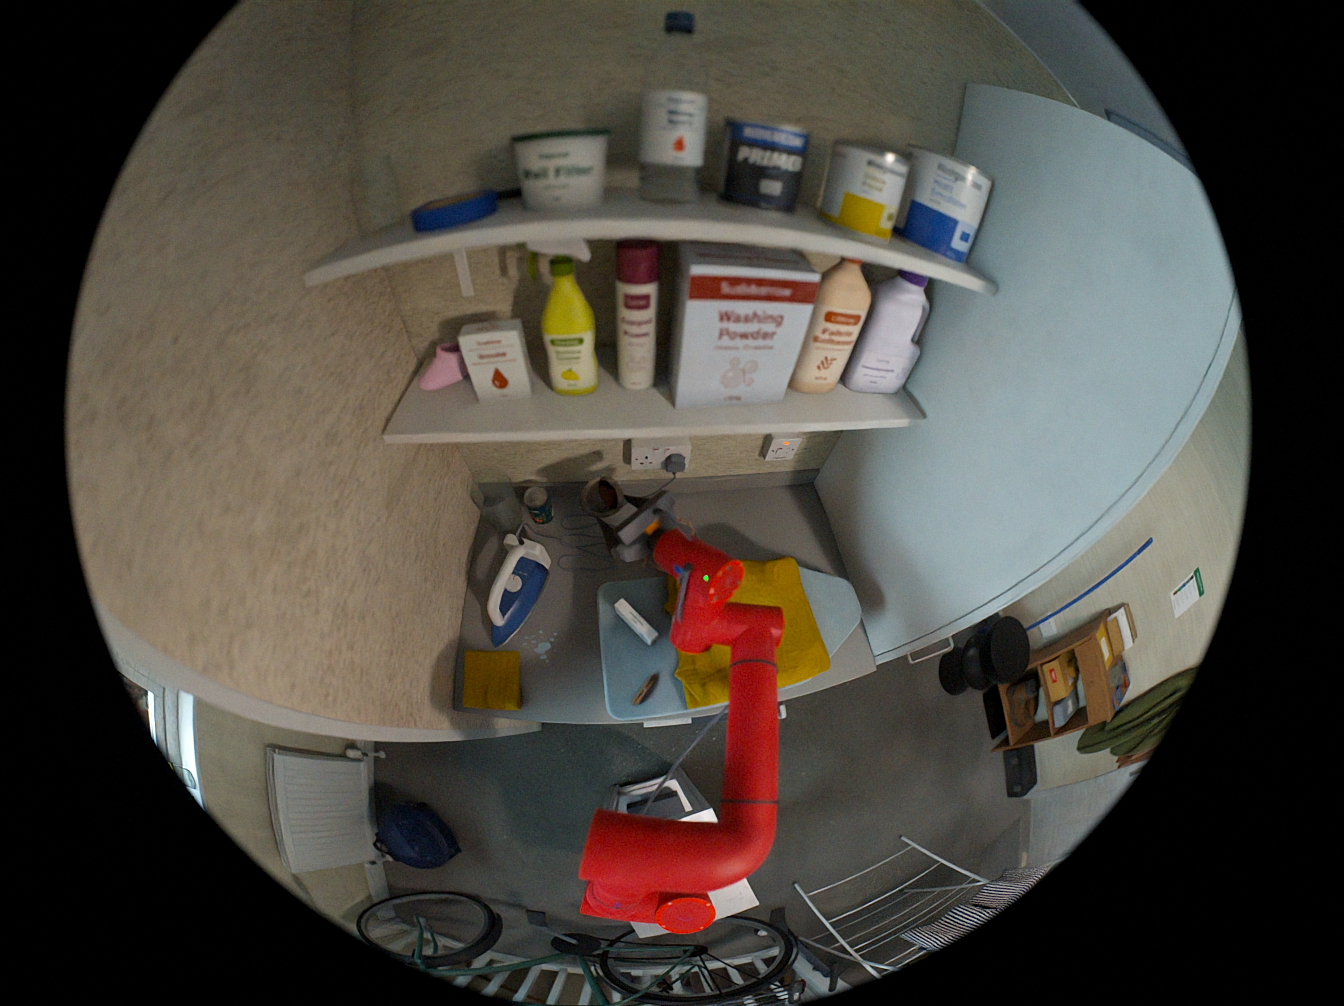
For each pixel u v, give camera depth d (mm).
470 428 513
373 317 474
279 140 162
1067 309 257
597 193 351
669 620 695
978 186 289
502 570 701
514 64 306
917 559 604
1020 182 271
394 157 361
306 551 299
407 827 490
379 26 179
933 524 569
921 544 598
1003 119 242
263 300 228
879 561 735
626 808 793
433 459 703
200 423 147
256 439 234
